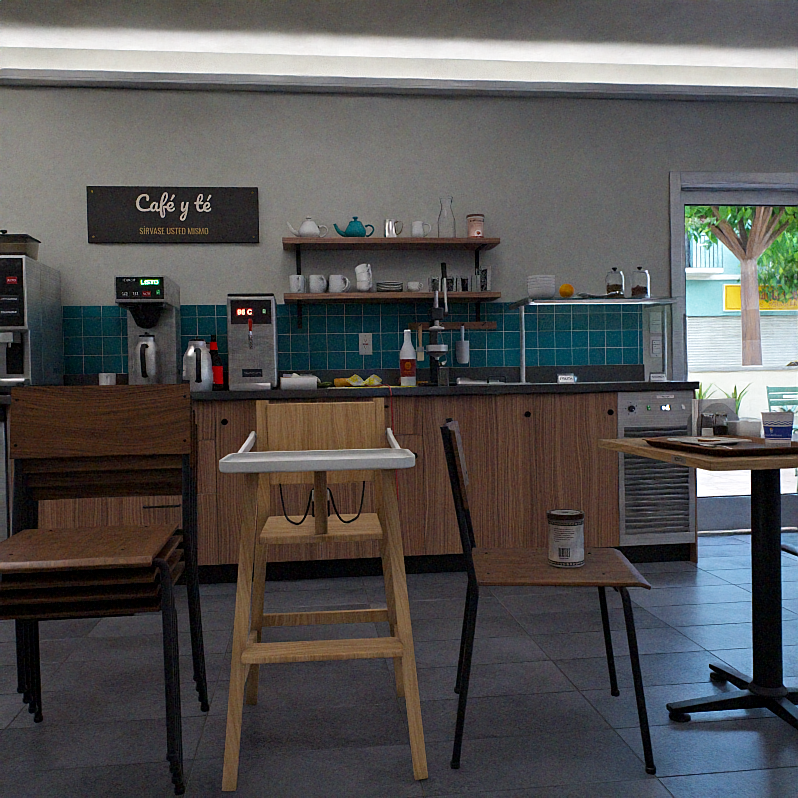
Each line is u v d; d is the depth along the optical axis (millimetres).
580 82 4394
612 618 3087
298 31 4028
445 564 3881
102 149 4201
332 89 4283
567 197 4498
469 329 4443
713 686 2390
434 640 2867
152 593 1766
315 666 2627
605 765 1916
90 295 4206
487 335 4456
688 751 1979
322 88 4266
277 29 4000
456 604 3323
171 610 1786
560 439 3876
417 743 1869
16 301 3598
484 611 3214
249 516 1908
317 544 3747
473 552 2270
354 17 3886
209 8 3764
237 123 4280
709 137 4591
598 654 2687
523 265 4475
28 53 4150
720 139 4599
